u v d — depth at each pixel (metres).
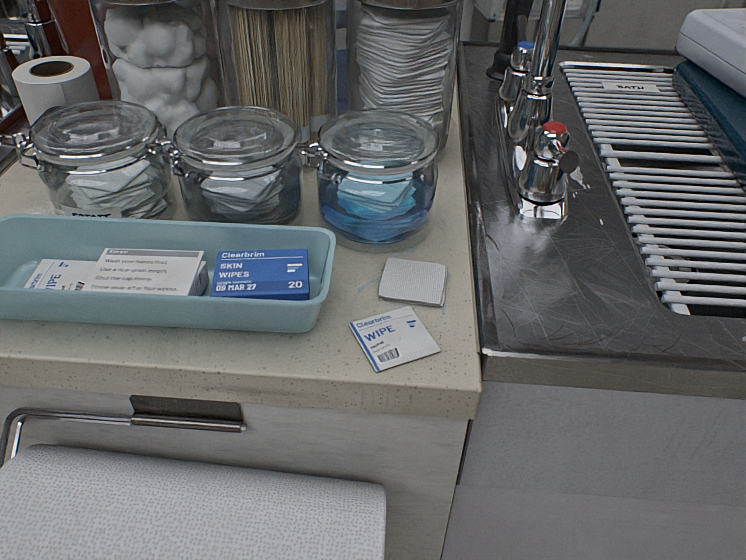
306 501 0.442
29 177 0.594
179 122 0.578
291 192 0.502
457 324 0.452
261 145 0.474
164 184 0.520
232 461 0.511
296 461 0.504
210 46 0.565
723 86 0.727
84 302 0.416
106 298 0.411
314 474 0.514
